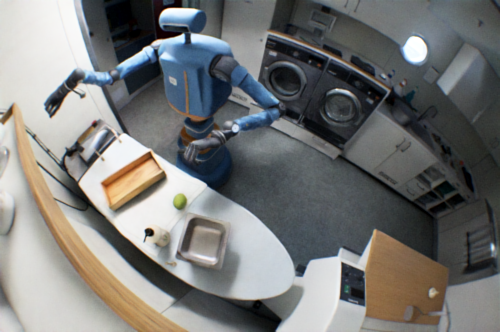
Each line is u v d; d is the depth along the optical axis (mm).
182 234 560
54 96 408
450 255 1244
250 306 1213
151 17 1629
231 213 728
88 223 692
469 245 860
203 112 971
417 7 623
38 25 213
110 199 644
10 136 145
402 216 1878
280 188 1841
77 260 94
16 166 127
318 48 1249
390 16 853
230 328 609
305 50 1312
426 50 1003
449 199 1515
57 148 673
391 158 1700
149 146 1859
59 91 418
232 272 605
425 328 367
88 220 732
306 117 1880
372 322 434
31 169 123
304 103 1757
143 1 1427
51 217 104
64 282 91
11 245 73
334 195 1893
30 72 315
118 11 1383
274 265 640
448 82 947
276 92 1779
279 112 843
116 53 1523
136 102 2202
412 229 1790
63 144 710
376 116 1474
